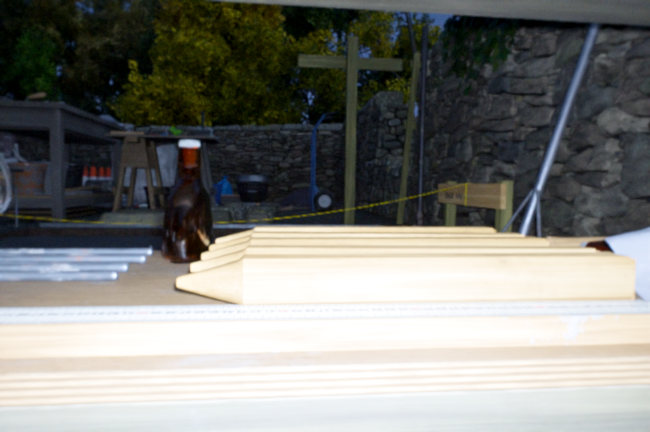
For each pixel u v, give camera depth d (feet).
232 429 0.967
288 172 27.394
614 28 5.283
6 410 0.915
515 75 7.565
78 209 13.981
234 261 1.459
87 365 0.963
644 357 1.062
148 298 1.523
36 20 90.742
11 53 87.743
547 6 2.540
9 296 1.521
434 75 10.584
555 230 6.057
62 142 11.415
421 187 9.654
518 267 1.484
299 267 1.392
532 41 7.006
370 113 18.640
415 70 12.373
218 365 0.973
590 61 5.636
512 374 1.027
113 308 1.127
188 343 1.030
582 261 1.527
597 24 4.524
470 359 1.029
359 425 0.996
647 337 1.152
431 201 10.637
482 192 6.512
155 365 0.968
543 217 6.254
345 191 11.647
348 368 0.985
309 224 12.094
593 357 1.053
